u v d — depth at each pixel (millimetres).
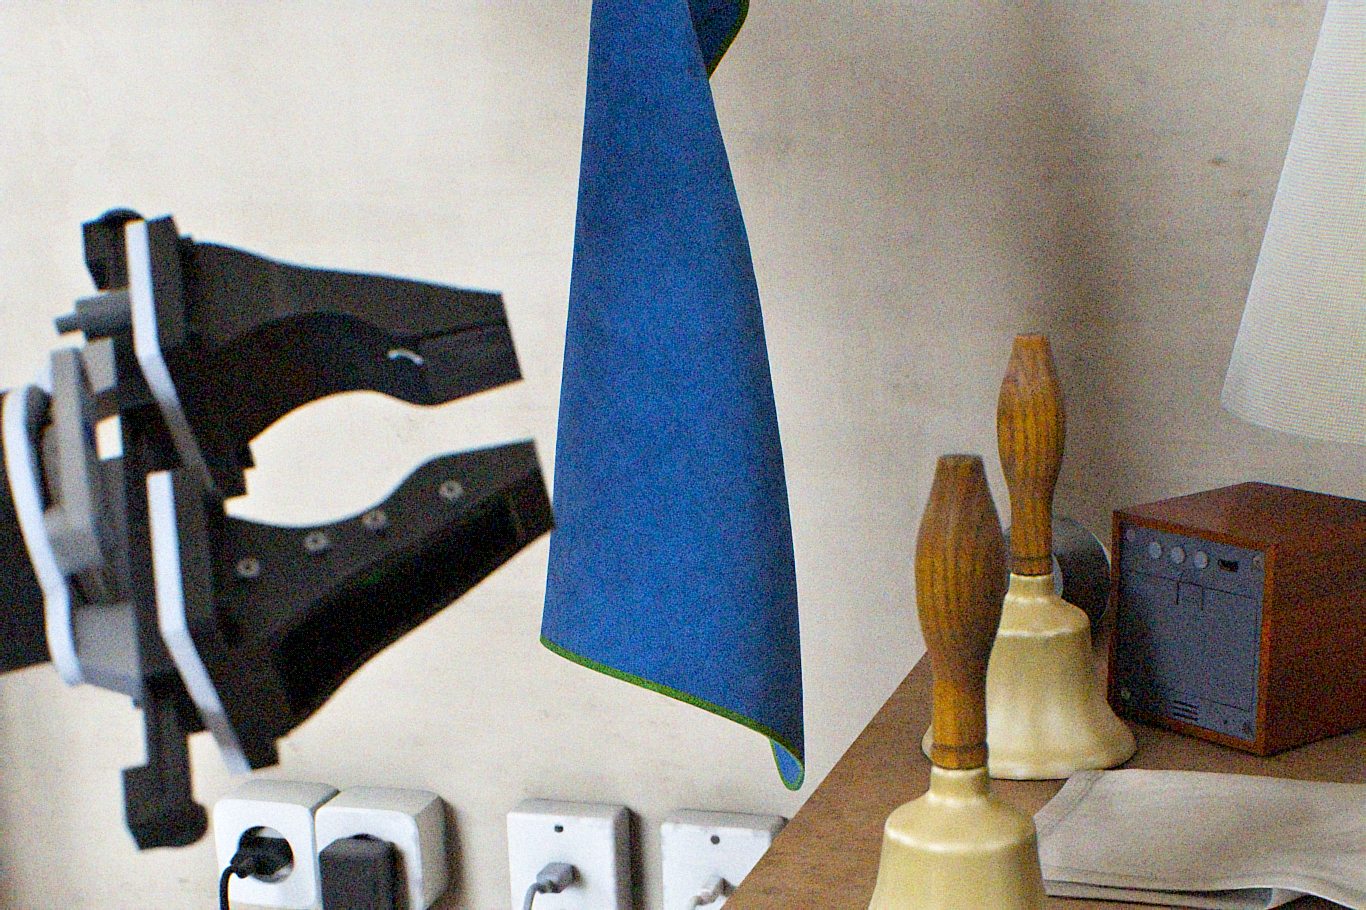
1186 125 1283
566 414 1063
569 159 1385
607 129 1019
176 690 471
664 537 1030
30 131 1475
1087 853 836
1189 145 1286
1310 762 929
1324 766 924
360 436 1483
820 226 1357
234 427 526
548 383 1436
